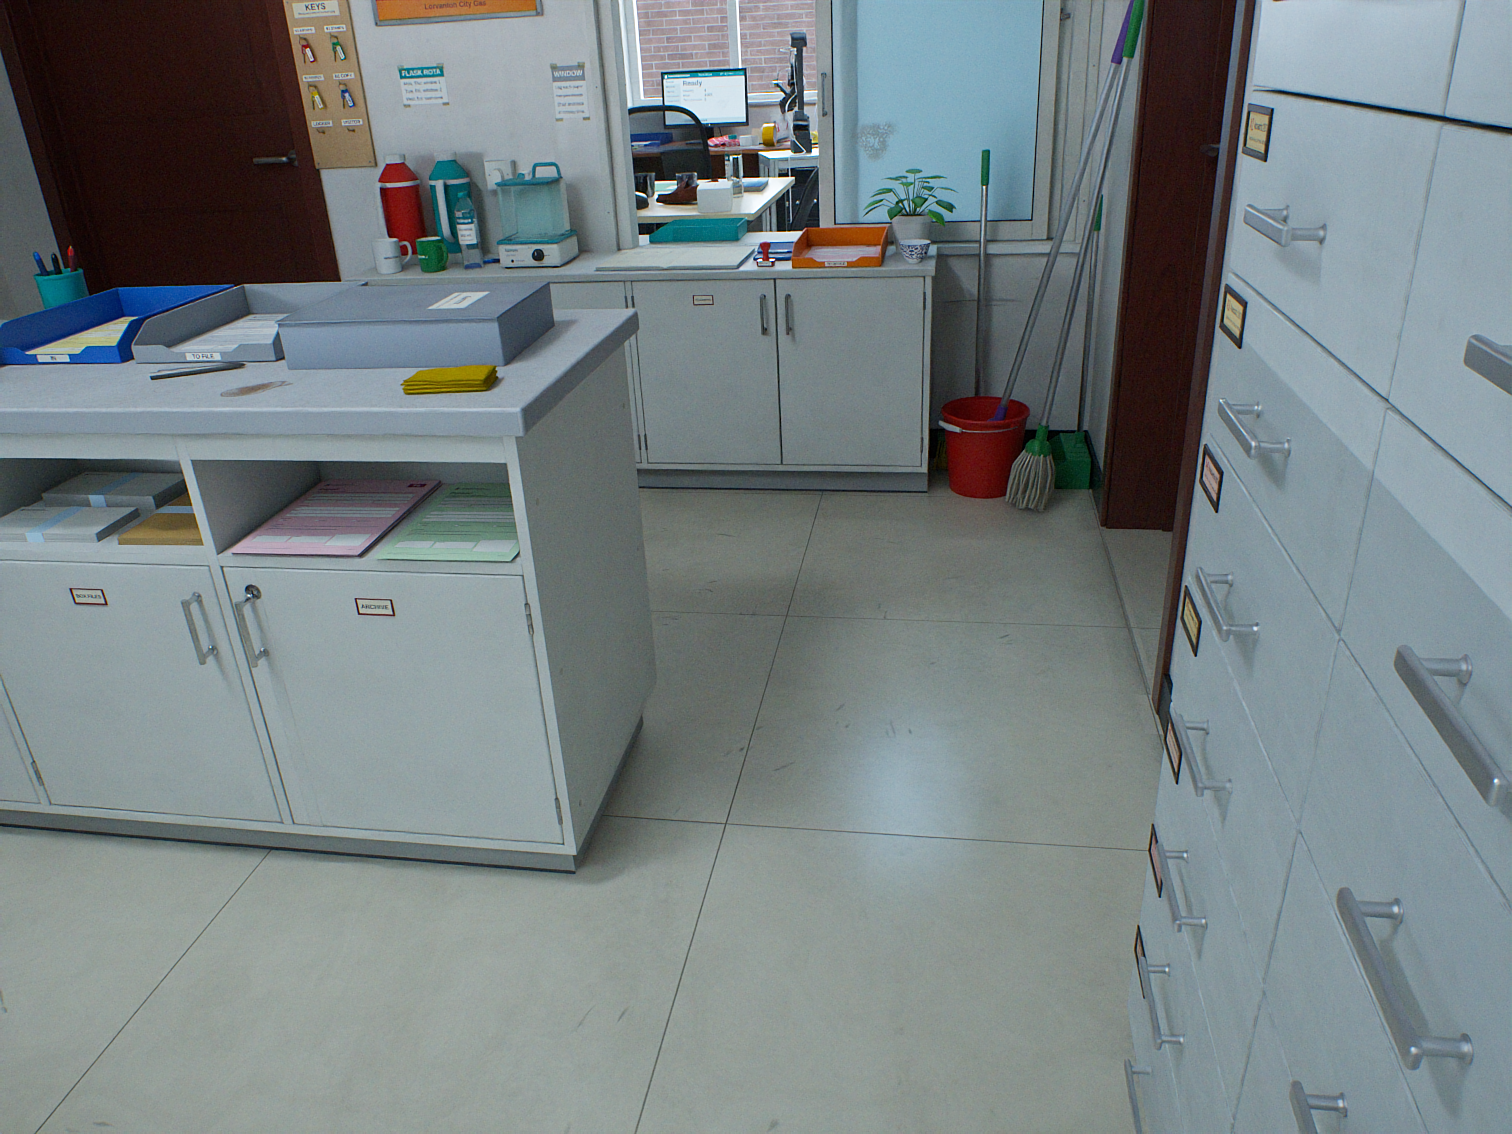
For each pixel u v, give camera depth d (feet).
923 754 7.018
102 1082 4.973
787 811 6.559
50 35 11.813
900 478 11.025
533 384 5.053
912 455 10.770
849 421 10.722
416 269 11.118
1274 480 2.854
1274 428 2.865
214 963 5.628
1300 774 2.579
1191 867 3.637
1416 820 1.944
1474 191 1.786
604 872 6.141
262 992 5.437
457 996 5.365
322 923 5.865
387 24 10.874
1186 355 9.239
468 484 6.106
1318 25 2.577
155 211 12.495
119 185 12.440
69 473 6.462
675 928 5.723
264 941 5.759
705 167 18.309
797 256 10.459
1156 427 9.582
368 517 5.691
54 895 6.149
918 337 10.262
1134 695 7.522
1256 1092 2.827
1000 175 10.763
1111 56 10.032
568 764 5.708
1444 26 1.905
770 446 10.965
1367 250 2.249
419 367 5.430
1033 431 11.634
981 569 9.410
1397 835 2.023
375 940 5.735
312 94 11.218
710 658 8.249
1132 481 9.825
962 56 10.360
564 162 11.236
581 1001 5.305
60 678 5.934
